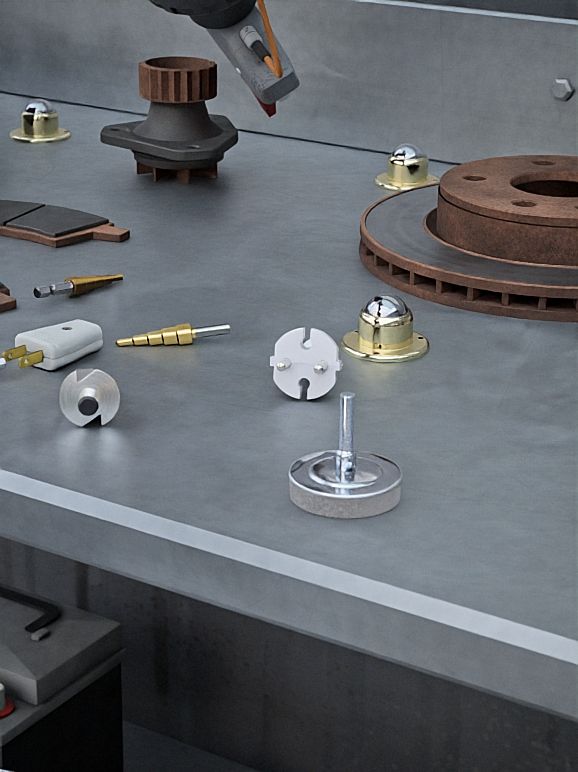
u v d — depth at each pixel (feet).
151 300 3.384
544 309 3.299
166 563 2.476
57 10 4.953
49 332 3.055
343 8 4.453
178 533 2.458
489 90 4.303
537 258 3.429
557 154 4.257
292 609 2.375
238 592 2.419
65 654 4.838
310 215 3.965
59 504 2.558
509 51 4.242
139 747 5.499
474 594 2.276
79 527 2.548
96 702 4.984
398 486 2.523
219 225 3.879
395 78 4.434
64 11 4.940
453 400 2.914
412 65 4.397
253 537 2.424
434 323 3.278
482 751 5.155
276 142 4.625
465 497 2.556
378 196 4.126
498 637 2.207
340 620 2.335
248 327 3.244
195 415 2.838
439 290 3.386
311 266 3.603
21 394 2.915
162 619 5.700
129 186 4.183
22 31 5.045
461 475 2.629
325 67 4.535
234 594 2.424
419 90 4.408
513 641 2.197
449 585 2.299
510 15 4.217
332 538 2.424
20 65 5.088
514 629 2.204
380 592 2.298
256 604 2.408
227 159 4.445
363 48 4.457
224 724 5.695
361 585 2.313
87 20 4.906
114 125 4.294
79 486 2.575
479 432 2.787
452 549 2.397
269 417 2.834
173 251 3.690
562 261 3.421
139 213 3.962
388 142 4.502
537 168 3.744
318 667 5.400
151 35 4.803
